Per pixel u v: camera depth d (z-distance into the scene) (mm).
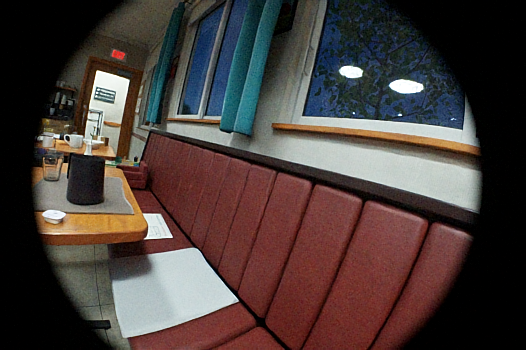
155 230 1042
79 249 1293
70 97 2973
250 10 781
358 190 533
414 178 472
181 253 869
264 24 702
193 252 896
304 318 524
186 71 1924
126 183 802
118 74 3452
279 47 876
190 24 1821
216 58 1511
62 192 533
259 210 735
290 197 643
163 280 687
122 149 3870
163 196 1473
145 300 573
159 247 908
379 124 591
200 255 891
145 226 494
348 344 426
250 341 536
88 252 1301
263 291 645
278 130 842
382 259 424
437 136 472
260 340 546
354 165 594
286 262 631
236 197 847
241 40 801
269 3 692
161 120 2205
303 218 603
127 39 3278
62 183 599
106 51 3134
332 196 543
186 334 508
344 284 471
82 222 421
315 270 534
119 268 669
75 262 1150
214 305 633
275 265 633
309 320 516
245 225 770
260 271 672
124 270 669
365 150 573
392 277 400
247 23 790
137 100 3693
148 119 2022
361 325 419
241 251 758
